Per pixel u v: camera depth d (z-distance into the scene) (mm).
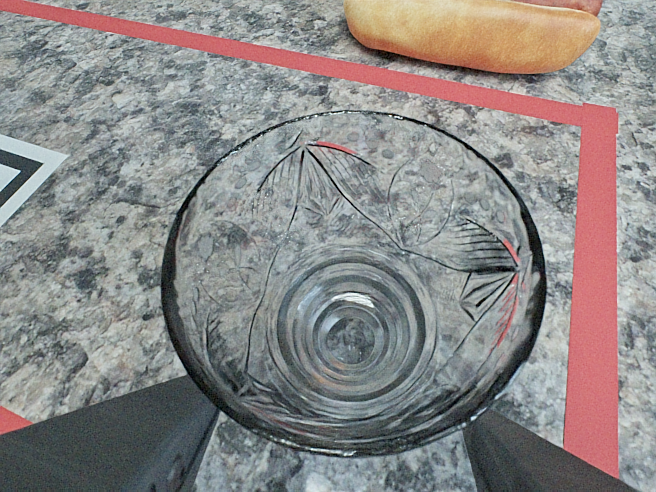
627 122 212
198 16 293
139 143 225
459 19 209
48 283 179
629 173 194
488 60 219
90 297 175
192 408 71
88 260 185
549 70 219
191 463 72
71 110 244
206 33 280
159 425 63
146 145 223
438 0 210
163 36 281
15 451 51
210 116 233
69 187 210
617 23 259
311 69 251
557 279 167
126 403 69
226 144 220
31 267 185
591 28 195
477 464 82
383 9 220
